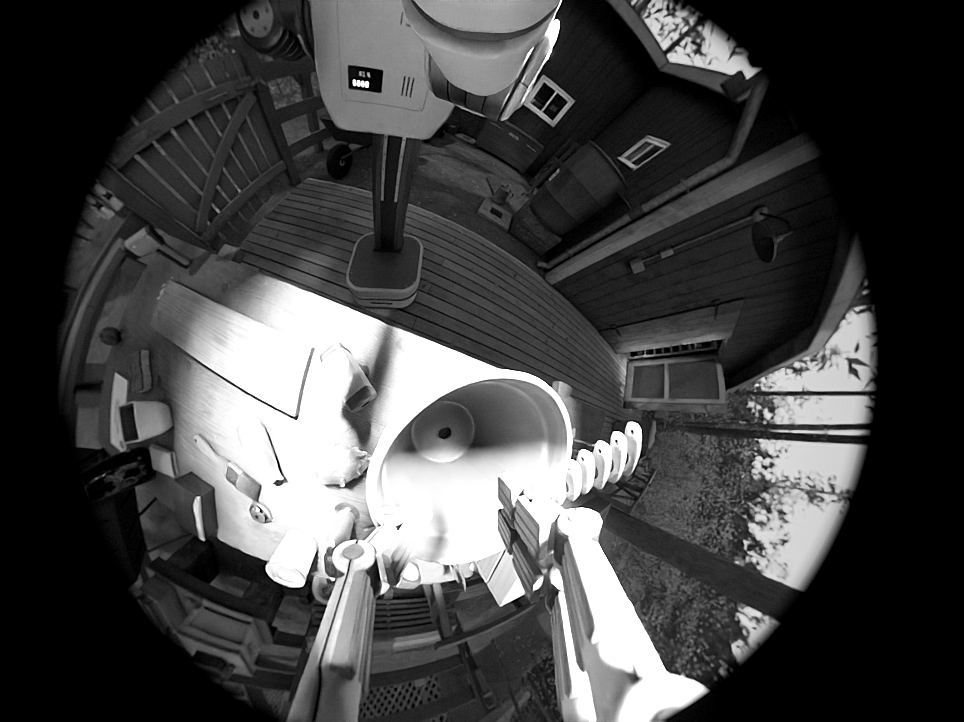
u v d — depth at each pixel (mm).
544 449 214
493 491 225
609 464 209
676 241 504
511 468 244
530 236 1511
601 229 919
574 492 216
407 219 1131
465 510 194
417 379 323
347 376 157
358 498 236
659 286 918
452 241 1272
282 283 214
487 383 187
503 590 164
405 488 174
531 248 1668
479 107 50
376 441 276
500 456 273
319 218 812
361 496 239
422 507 65
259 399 177
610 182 585
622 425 2061
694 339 1039
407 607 486
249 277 170
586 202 839
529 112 1027
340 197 881
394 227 636
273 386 186
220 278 125
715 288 472
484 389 219
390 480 144
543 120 1092
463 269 1284
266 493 140
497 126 1282
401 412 119
